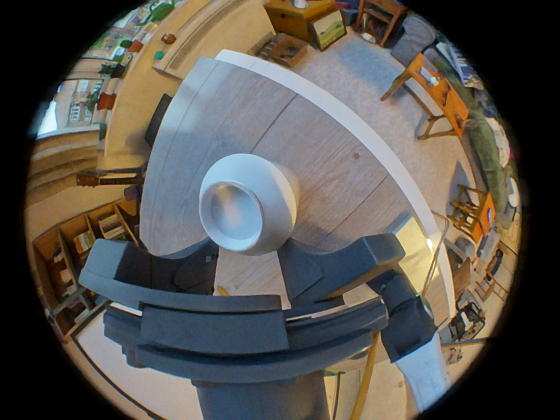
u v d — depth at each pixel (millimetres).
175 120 226
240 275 310
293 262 95
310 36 525
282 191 87
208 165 241
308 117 175
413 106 586
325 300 69
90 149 329
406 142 730
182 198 283
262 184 85
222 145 222
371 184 182
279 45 662
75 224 406
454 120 234
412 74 254
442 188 704
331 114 167
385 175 171
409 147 734
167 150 255
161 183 290
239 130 206
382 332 126
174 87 648
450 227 748
